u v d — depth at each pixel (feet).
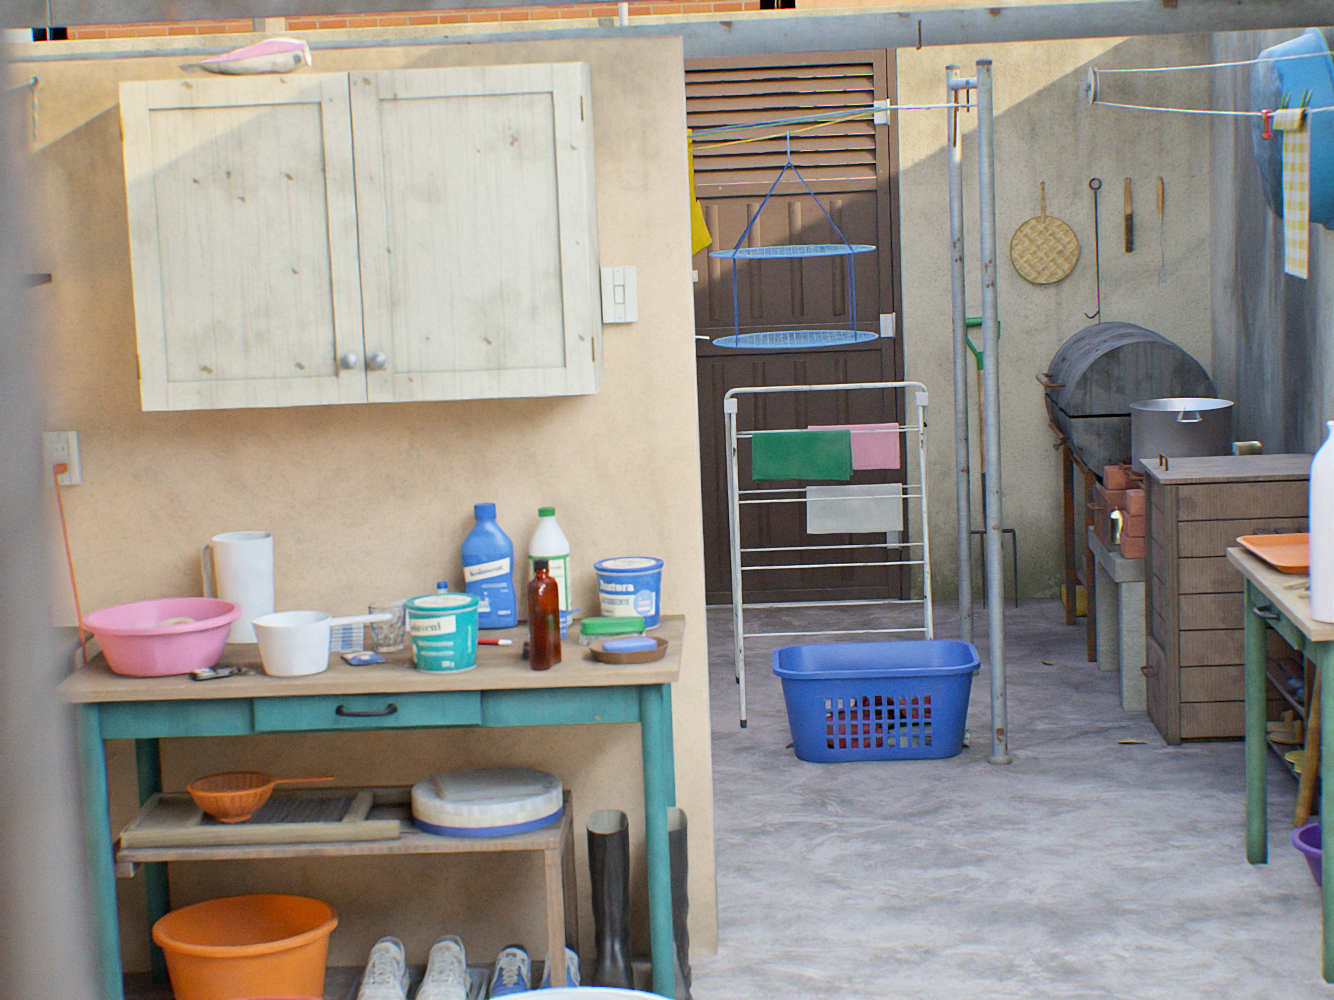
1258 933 18.796
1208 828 21.481
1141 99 30.570
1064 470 29.512
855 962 18.534
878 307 31.095
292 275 17.230
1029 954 18.549
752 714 26.117
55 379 18.364
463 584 18.483
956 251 26.794
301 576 18.514
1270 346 27.308
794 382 31.260
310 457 18.385
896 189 30.820
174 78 18.025
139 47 30.873
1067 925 19.154
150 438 18.404
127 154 17.123
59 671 1.794
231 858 17.275
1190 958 18.322
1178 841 21.149
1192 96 30.545
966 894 19.991
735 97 30.819
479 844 17.202
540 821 17.466
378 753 18.686
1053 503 31.310
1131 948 18.586
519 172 17.080
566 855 18.415
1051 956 18.487
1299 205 18.950
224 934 18.444
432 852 17.223
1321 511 17.314
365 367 17.311
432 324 17.247
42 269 18.252
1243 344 28.842
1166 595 23.998
